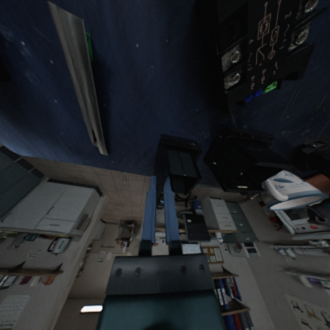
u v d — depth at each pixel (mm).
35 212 1277
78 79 100
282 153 197
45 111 142
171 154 168
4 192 1127
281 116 140
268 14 56
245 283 1618
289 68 75
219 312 50
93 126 150
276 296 1373
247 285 1604
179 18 79
